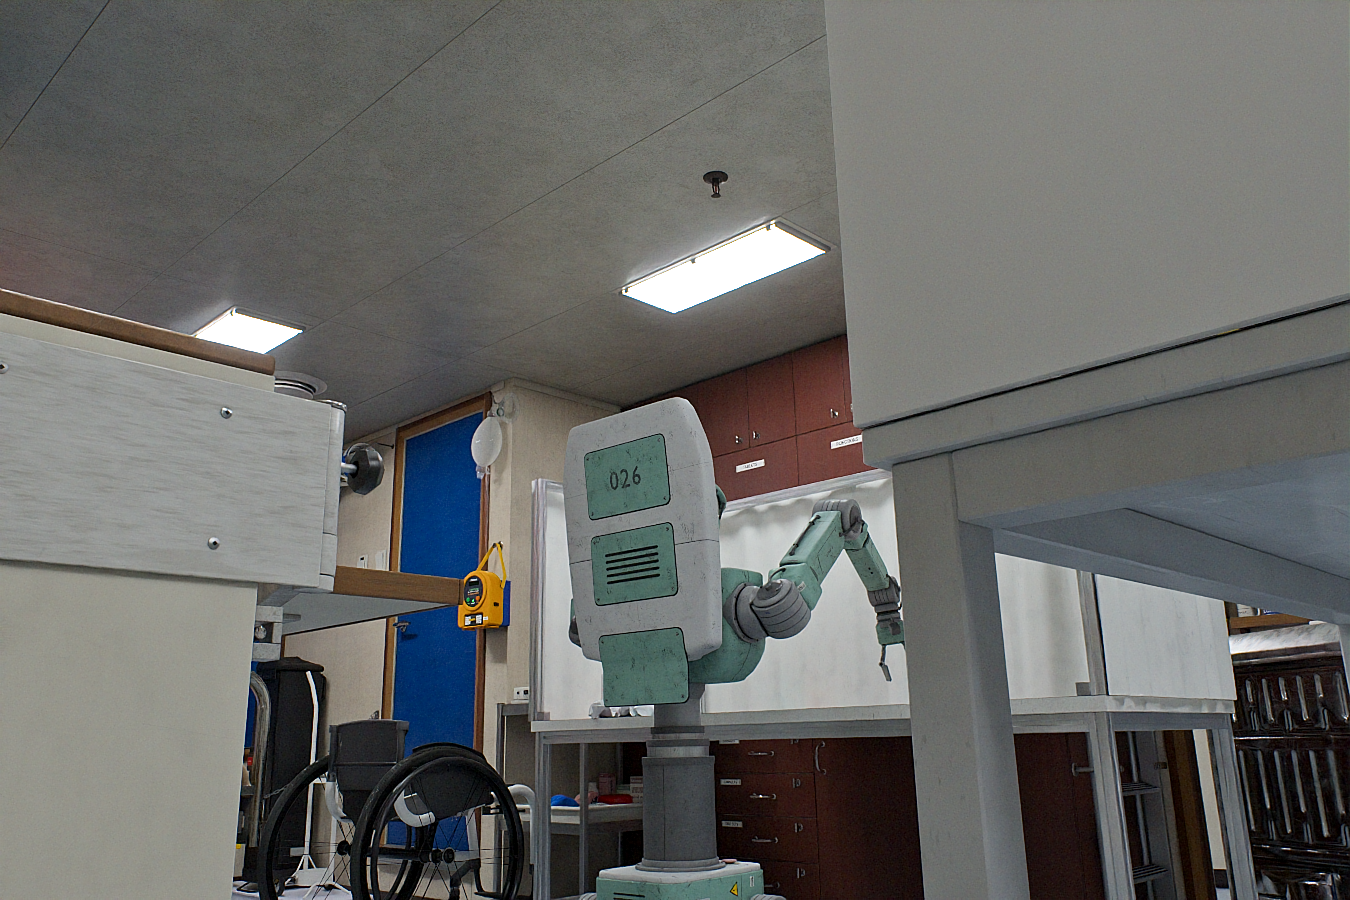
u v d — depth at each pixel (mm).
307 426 850
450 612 4631
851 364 564
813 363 4233
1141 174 467
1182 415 452
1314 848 3140
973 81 540
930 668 517
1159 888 3388
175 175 2938
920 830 506
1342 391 410
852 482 3507
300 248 3380
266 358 843
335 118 2689
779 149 2872
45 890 665
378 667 4946
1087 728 2117
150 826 715
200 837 736
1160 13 474
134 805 710
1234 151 440
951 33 555
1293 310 414
